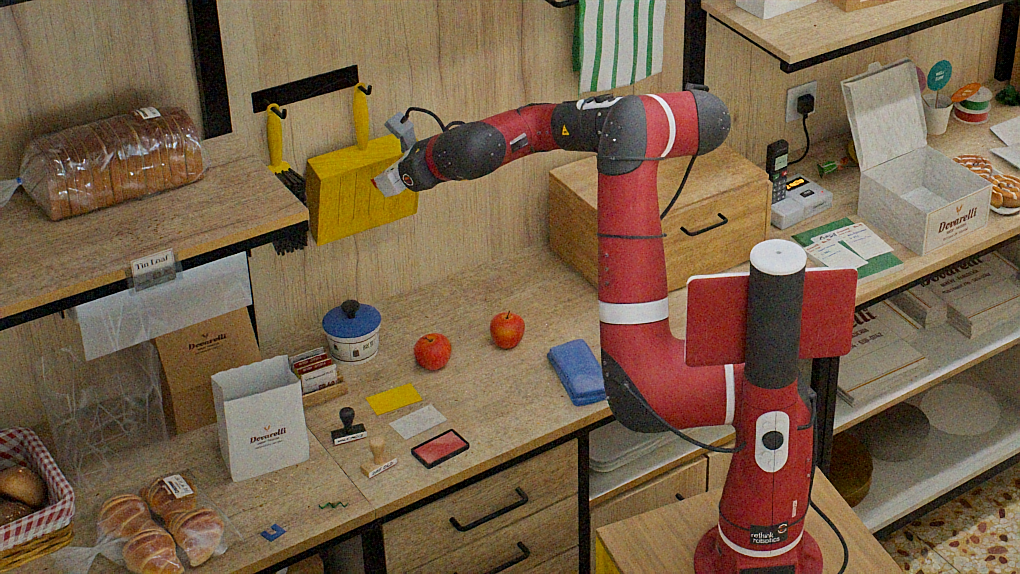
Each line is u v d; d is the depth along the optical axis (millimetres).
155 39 2707
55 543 2610
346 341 3019
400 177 2861
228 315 2881
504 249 3389
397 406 2965
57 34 2598
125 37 2672
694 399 2538
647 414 2533
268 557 2636
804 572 2689
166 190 2671
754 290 2416
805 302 2486
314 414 2934
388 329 3158
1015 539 4063
